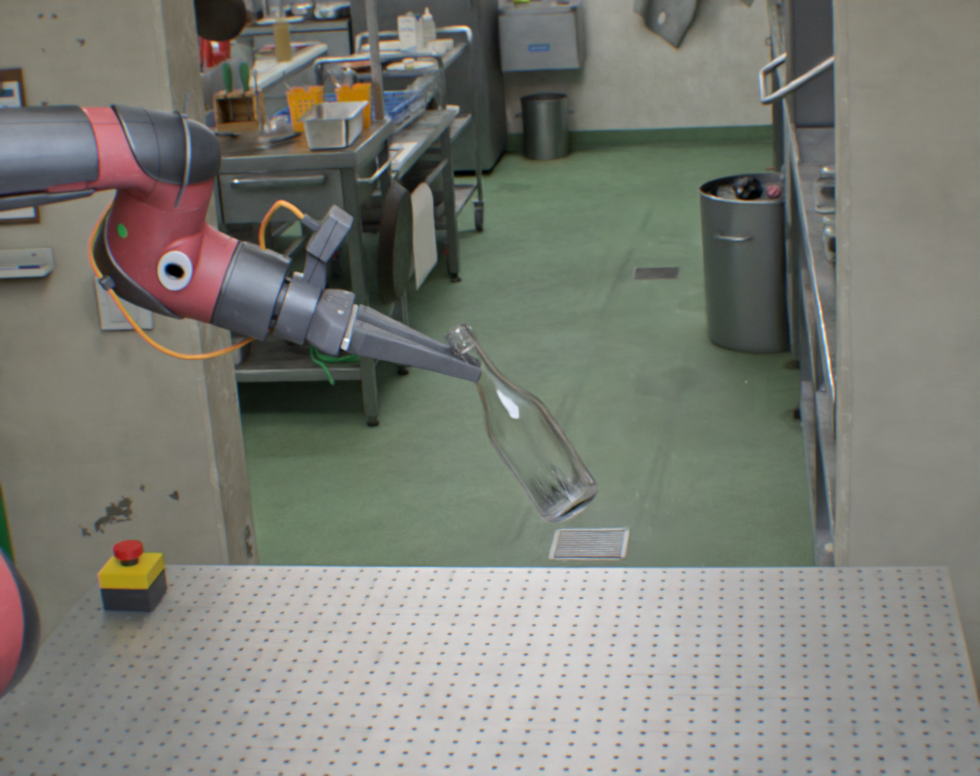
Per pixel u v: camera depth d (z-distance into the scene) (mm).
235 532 2730
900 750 1710
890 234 2375
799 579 2115
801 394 4966
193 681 1956
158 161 1406
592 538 4447
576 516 4586
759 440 5039
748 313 5801
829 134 4750
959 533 2511
